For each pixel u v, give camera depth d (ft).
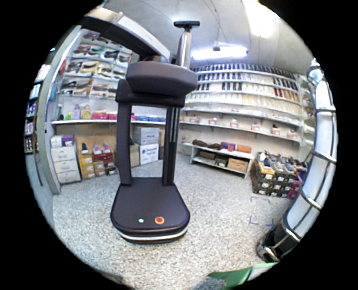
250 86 4.792
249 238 1.123
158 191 2.128
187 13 1.658
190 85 1.339
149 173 4.552
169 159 2.319
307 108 2.058
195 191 3.529
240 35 2.314
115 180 3.350
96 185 2.604
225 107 6.147
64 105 1.928
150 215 1.367
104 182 2.972
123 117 1.834
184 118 8.078
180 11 1.538
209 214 2.324
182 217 1.421
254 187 3.237
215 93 6.426
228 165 4.951
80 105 2.709
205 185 3.980
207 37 3.285
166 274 0.441
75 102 2.431
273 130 3.905
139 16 1.552
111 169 3.656
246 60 4.283
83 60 1.880
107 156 3.575
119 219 1.067
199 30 2.820
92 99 3.179
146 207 1.547
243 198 2.903
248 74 4.724
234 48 3.583
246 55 3.775
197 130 7.505
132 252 0.840
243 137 5.627
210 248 1.149
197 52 4.937
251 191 3.264
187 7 1.247
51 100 0.850
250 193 3.137
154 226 1.139
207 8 1.148
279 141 4.127
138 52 1.016
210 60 5.643
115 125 4.650
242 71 4.783
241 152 5.092
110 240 0.908
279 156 3.868
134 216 1.249
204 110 6.331
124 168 2.011
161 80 1.189
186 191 3.500
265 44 1.970
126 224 1.020
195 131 7.607
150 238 1.041
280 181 2.388
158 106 2.139
